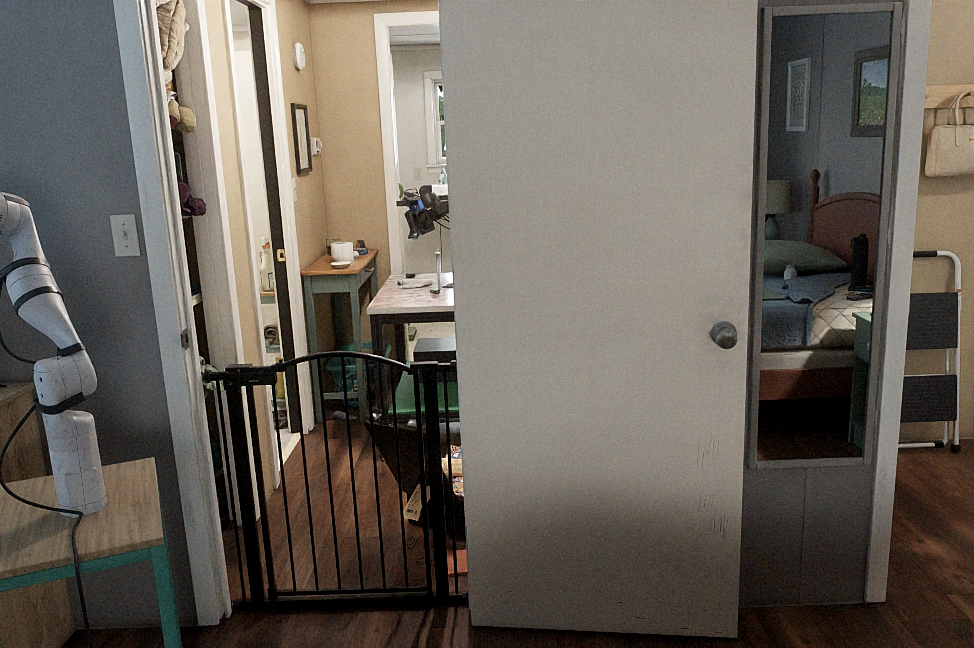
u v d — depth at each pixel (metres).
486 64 2.045
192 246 3.072
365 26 4.503
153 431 2.355
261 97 3.743
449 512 3.001
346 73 4.560
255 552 2.523
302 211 4.160
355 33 4.511
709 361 2.138
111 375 2.317
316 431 4.134
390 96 4.587
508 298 2.177
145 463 1.959
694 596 2.300
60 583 2.427
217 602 2.479
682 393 2.169
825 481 2.379
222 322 2.972
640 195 2.066
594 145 2.053
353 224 4.753
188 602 2.481
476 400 2.257
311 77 4.488
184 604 2.483
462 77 2.061
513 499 2.310
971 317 3.552
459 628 2.434
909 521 2.955
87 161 2.180
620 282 2.124
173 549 2.441
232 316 2.972
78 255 2.239
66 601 2.455
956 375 3.488
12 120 2.157
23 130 2.162
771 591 2.462
